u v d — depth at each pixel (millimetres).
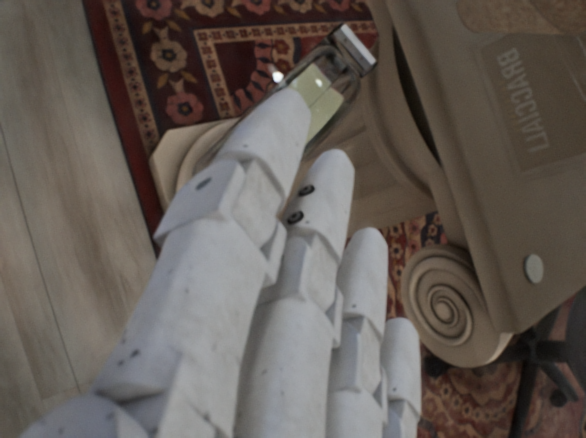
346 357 82
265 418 55
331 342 74
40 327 809
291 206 94
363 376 85
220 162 72
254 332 69
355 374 78
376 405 80
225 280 53
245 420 56
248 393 60
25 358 788
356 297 95
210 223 58
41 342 805
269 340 66
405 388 97
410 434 93
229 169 67
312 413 59
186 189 70
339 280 101
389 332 110
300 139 88
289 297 72
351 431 72
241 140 76
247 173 71
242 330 53
